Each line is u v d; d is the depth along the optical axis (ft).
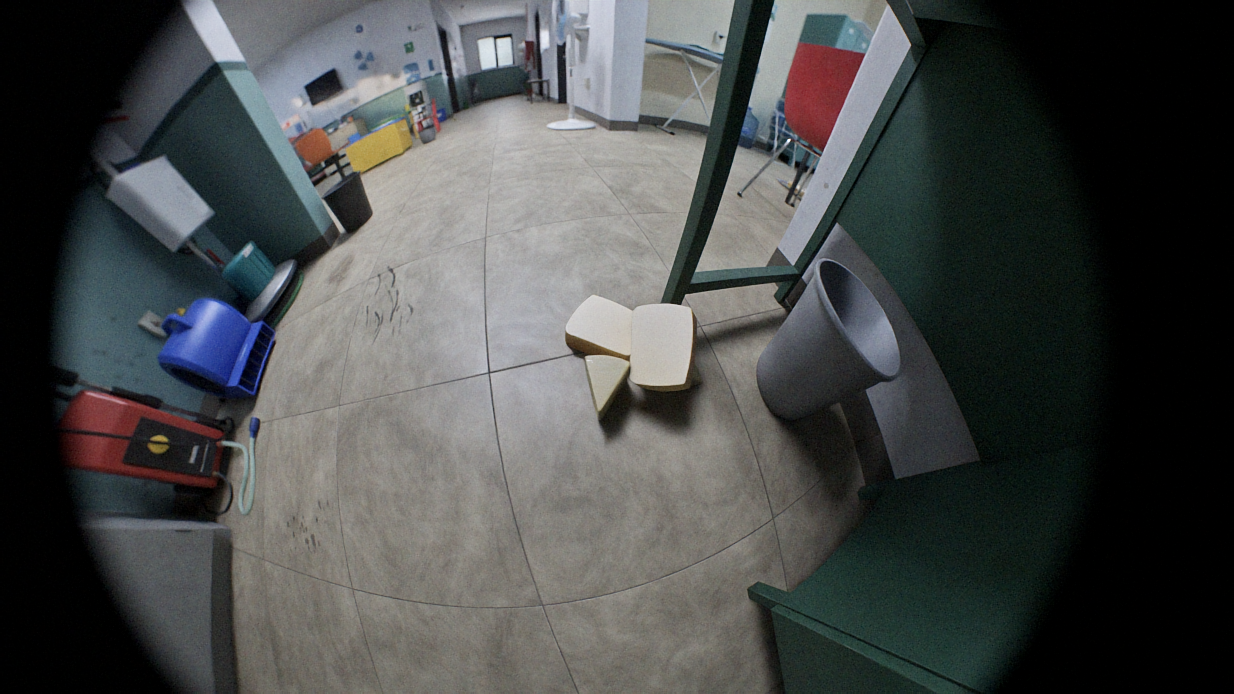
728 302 1.982
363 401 1.506
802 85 1.145
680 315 1.353
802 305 1.097
